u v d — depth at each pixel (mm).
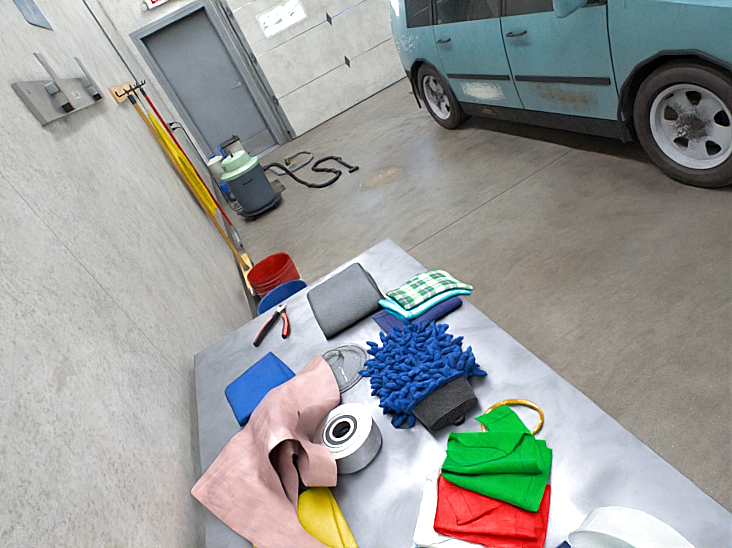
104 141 1902
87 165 1497
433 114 4679
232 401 1054
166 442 935
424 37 3994
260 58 6471
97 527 617
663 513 555
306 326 1194
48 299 826
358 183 4456
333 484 743
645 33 2152
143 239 1621
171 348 1268
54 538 541
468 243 2863
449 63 3845
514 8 2993
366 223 3683
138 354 1048
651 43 2152
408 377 837
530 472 639
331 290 1203
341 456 761
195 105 6641
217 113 6779
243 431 967
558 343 1976
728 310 1764
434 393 802
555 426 700
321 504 747
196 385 1187
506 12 2983
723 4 1810
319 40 6650
